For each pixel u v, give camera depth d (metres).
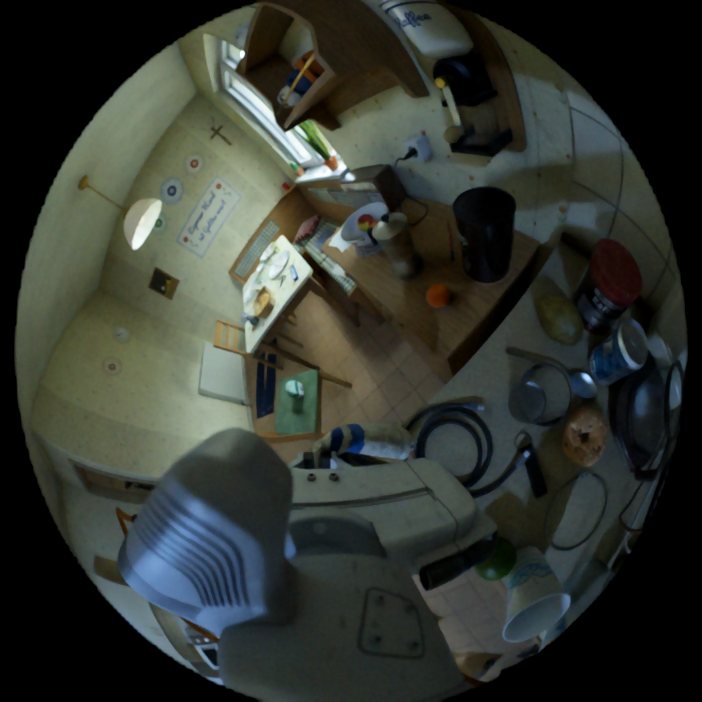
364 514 0.084
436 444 0.308
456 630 0.397
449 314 0.412
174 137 0.794
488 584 0.502
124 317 1.357
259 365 2.548
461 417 0.299
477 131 0.220
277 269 1.393
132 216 0.542
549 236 0.281
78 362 0.636
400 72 0.167
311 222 1.918
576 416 0.164
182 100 0.494
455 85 0.139
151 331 1.667
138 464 0.834
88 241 0.541
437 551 0.063
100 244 0.771
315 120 0.469
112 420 0.803
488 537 0.065
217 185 1.413
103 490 0.655
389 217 0.399
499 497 0.214
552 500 0.156
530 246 0.324
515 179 0.256
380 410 1.331
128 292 1.412
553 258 0.255
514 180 0.260
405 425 0.354
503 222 0.230
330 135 0.625
